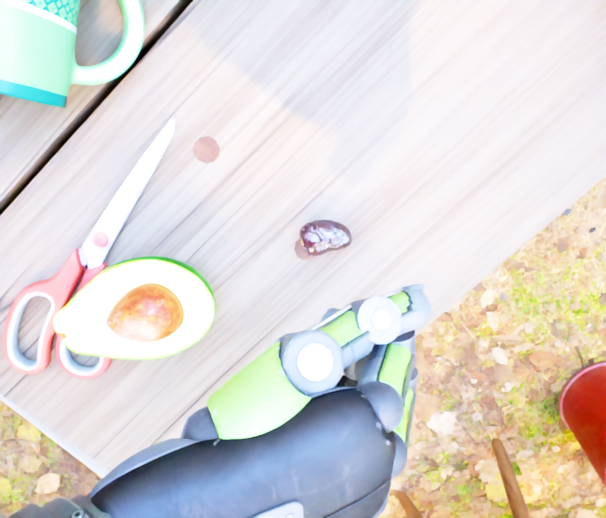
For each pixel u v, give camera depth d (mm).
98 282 327
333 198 350
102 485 153
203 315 330
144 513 145
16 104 329
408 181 347
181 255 359
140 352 345
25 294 353
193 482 150
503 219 356
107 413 393
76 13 280
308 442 162
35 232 352
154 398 391
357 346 186
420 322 200
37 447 1298
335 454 164
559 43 324
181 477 150
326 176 345
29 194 345
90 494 154
